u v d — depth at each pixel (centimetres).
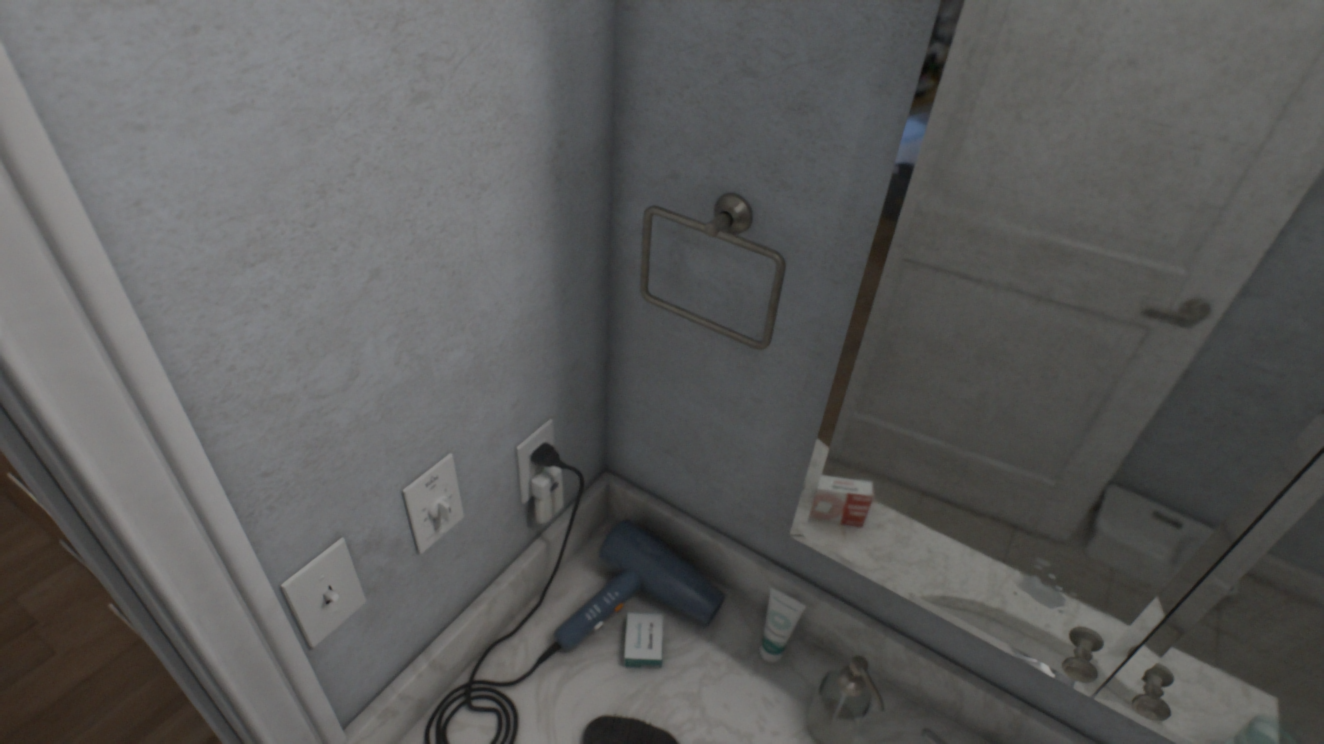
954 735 101.6
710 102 75.5
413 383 72.8
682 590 109.1
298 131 51.8
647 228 82.6
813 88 68.8
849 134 69.2
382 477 74.5
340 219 57.8
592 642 108.0
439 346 73.9
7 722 172.5
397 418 72.8
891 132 67.0
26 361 42.5
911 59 62.8
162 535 54.7
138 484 51.3
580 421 106.9
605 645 107.8
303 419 62.7
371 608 81.8
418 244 65.9
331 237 57.7
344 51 52.4
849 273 77.1
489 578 102.5
